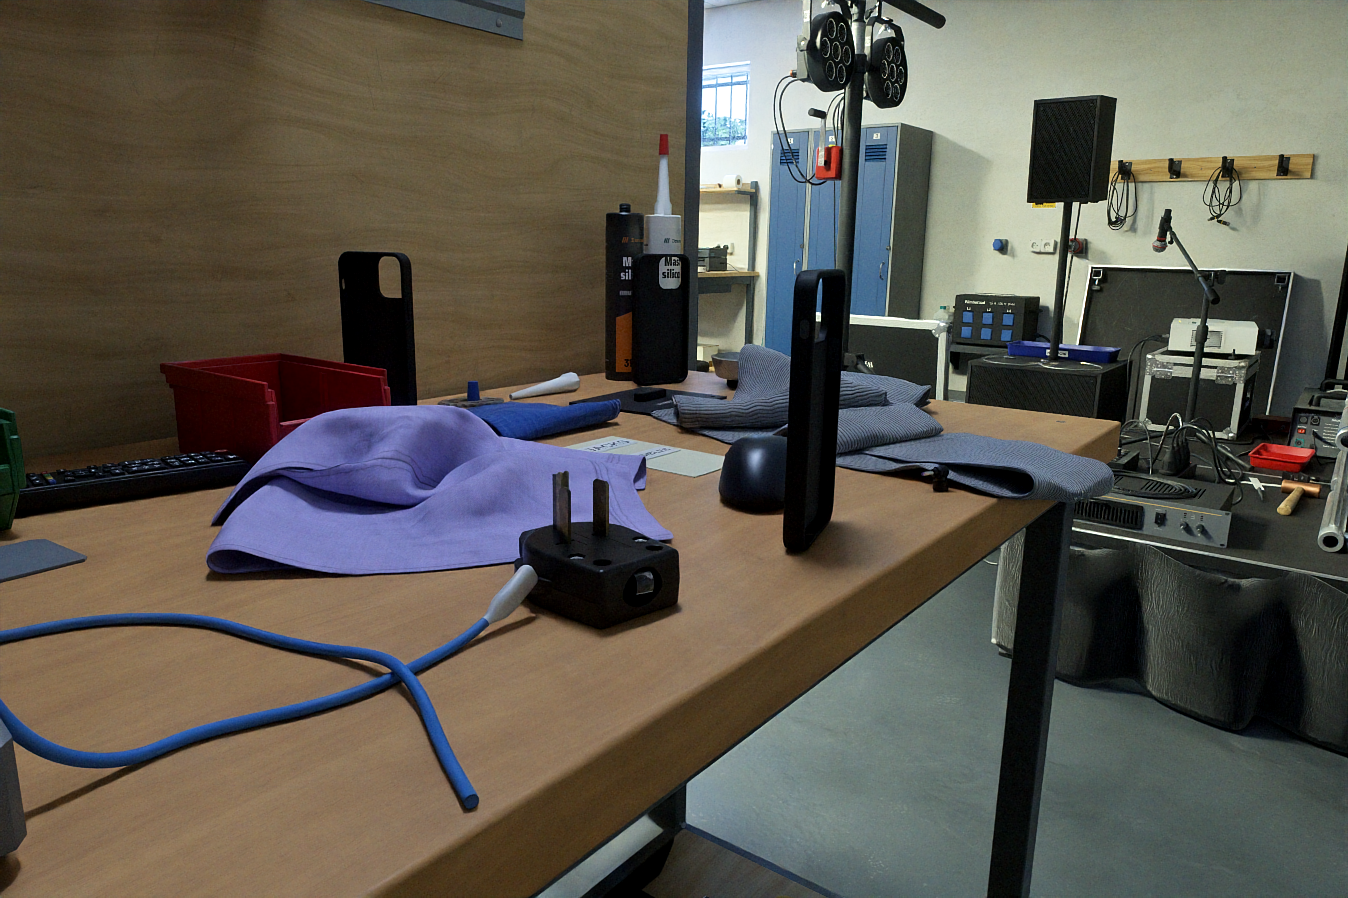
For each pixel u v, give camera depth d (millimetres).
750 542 568
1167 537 2244
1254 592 2061
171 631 426
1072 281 5526
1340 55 4603
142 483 633
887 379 1046
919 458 757
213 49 833
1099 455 929
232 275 877
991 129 5664
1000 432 921
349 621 441
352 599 468
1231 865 1666
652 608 455
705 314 7169
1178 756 2022
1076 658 2309
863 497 674
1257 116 4848
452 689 376
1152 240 5236
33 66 727
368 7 949
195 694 368
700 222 7058
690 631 436
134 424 826
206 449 745
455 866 283
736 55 6639
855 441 793
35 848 275
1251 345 3394
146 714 352
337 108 937
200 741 334
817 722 2138
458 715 356
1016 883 1079
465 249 1094
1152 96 5121
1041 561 1001
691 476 723
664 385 1184
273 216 900
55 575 493
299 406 822
